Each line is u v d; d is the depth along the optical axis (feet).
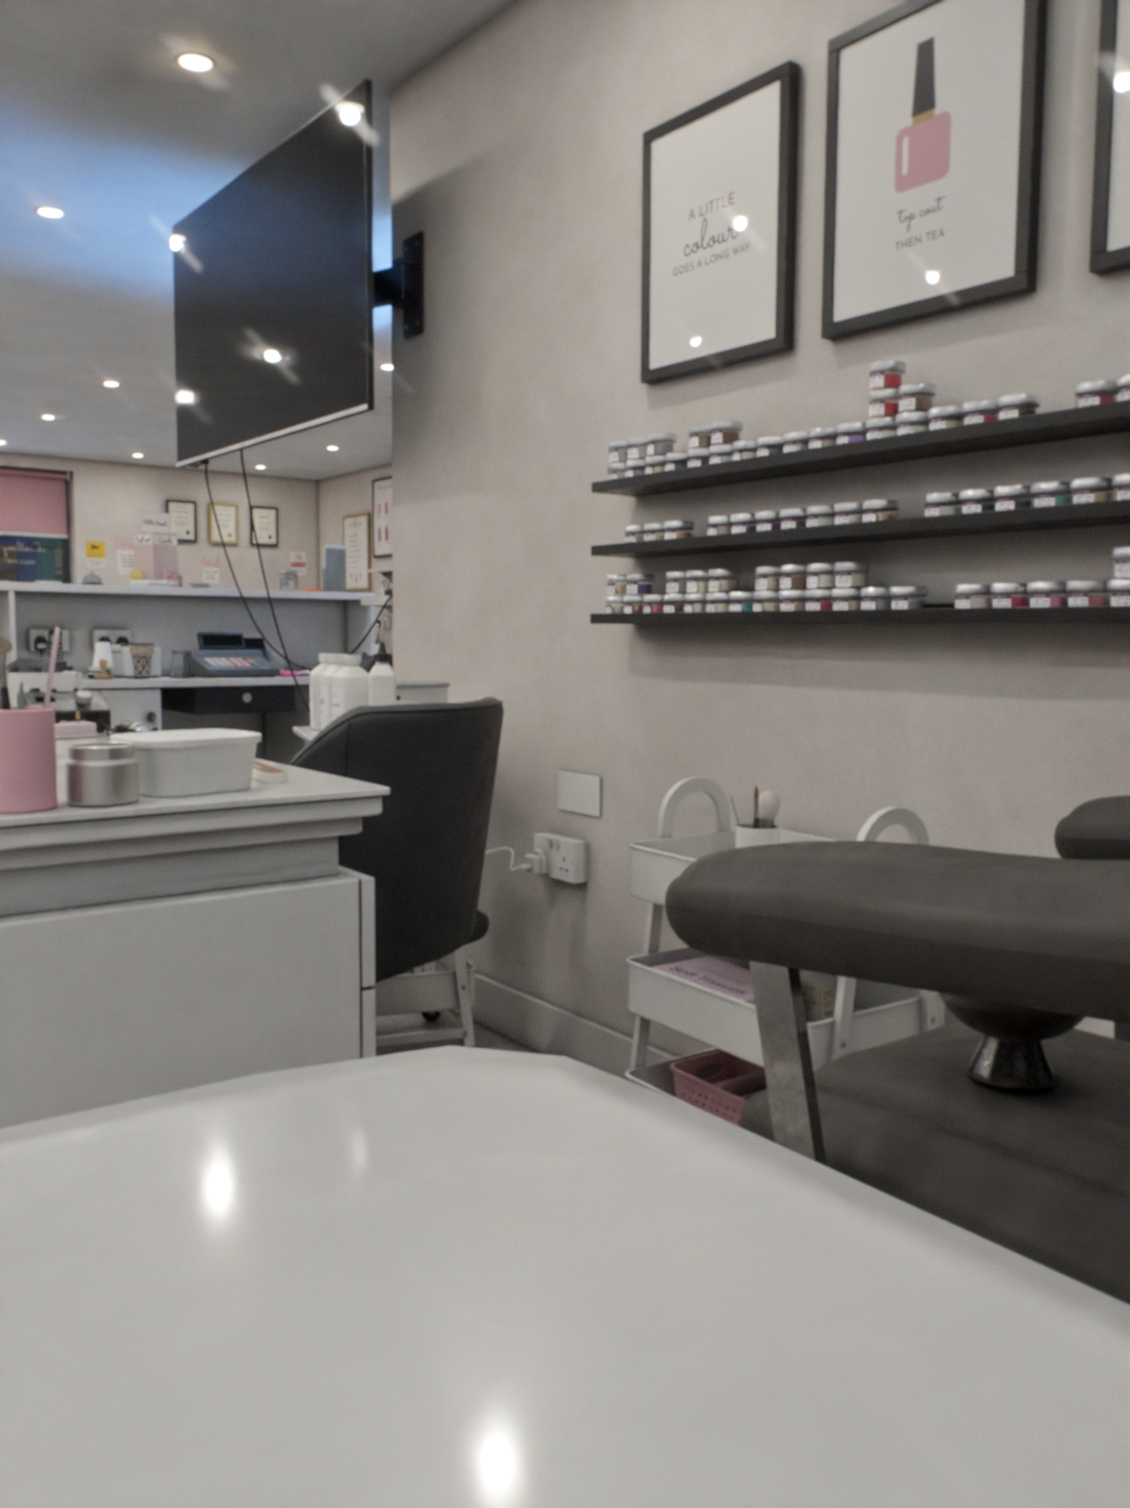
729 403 7.107
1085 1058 3.217
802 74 6.546
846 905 2.350
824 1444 0.287
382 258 14.473
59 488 31.549
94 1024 4.051
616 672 8.066
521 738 8.991
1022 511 5.238
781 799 6.938
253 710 15.730
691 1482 0.274
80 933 4.000
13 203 12.710
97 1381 0.309
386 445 28.867
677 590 7.110
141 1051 4.155
